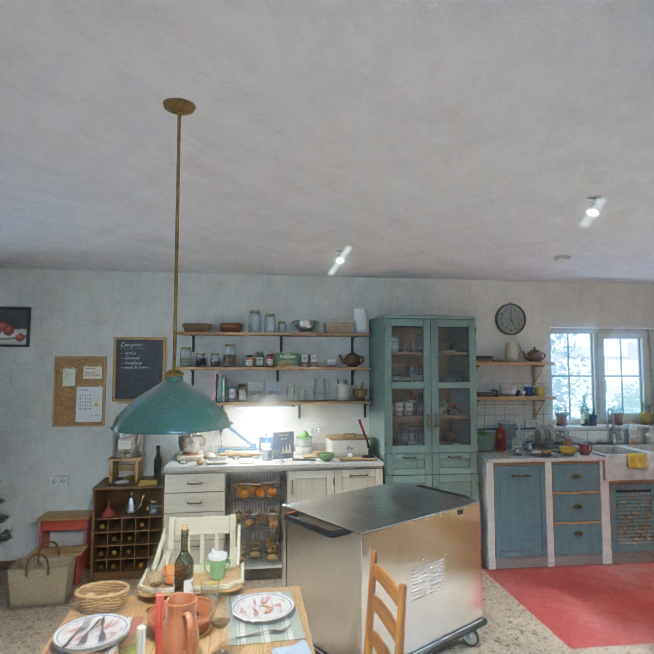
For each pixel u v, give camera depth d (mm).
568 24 1274
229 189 2490
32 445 4581
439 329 5145
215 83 1542
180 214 2918
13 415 4576
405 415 4595
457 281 5219
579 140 1938
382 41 1339
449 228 3214
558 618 3645
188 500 4159
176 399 1514
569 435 5267
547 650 3244
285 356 4785
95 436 4656
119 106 1684
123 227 3208
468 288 5230
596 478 4659
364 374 5027
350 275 4983
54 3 1205
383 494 3513
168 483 4147
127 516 4324
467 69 1467
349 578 2773
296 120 1776
